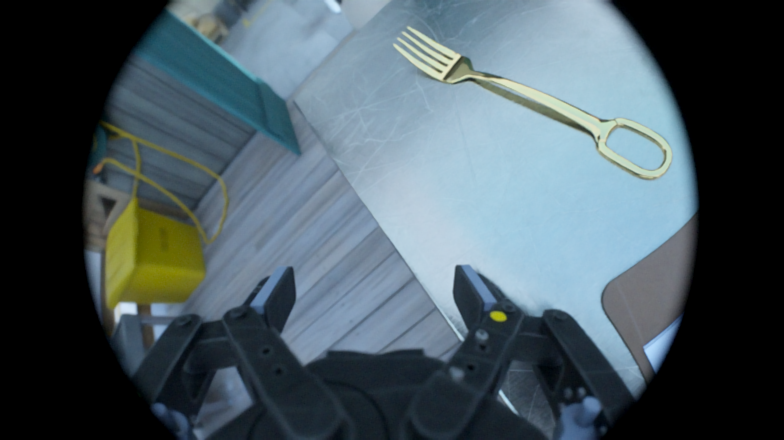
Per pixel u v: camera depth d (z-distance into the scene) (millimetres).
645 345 101
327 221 1366
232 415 1314
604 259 122
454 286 143
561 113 146
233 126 1802
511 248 145
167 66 927
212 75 1194
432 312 1000
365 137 218
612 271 119
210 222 1910
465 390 58
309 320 1247
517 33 180
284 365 67
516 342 96
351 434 55
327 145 237
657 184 118
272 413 56
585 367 71
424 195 178
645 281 109
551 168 146
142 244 1454
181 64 1016
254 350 71
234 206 1806
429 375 72
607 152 132
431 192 177
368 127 220
